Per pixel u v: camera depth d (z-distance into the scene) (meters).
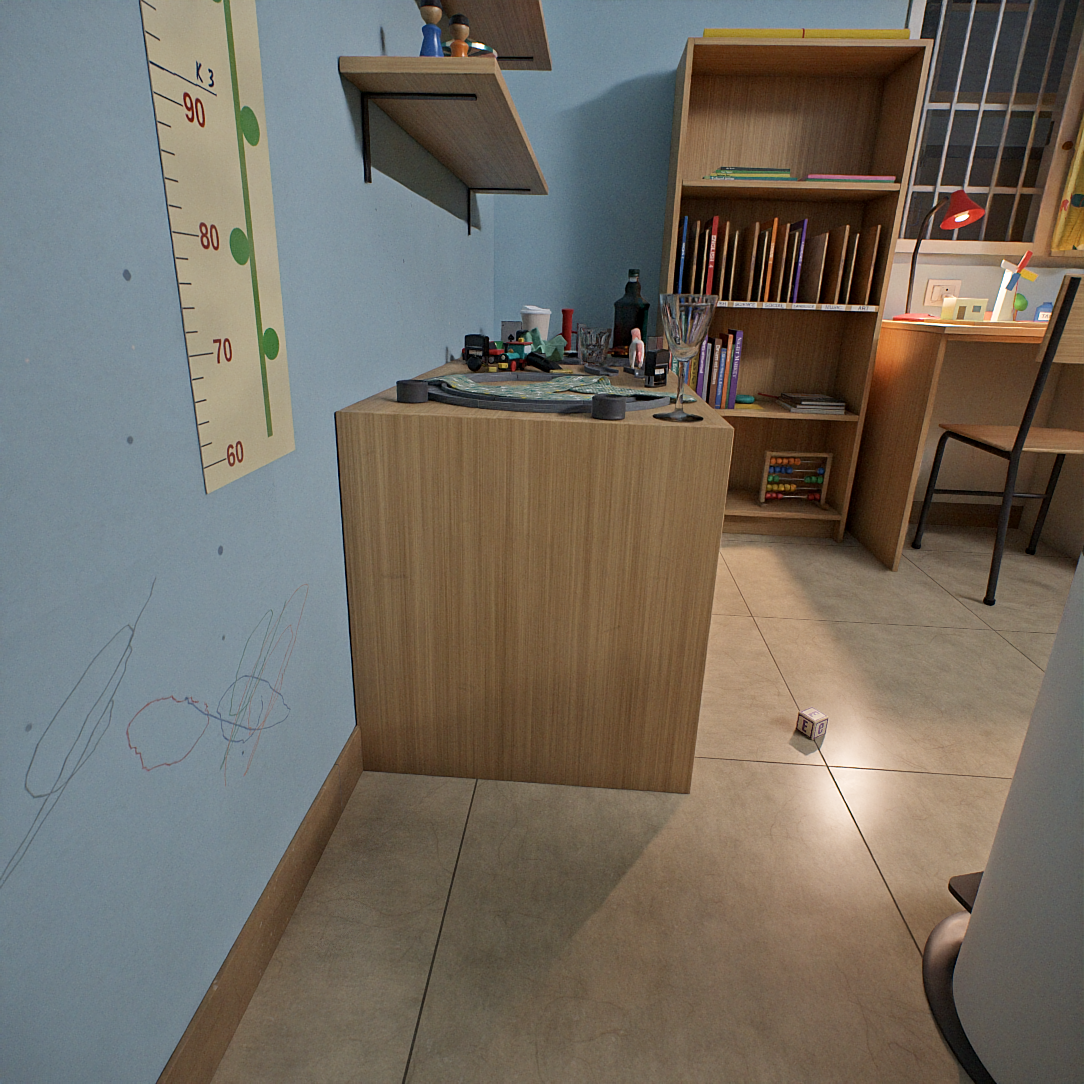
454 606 1.039
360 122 1.003
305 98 0.814
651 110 2.205
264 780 0.798
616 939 0.862
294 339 0.818
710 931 0.878
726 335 2.210
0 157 0.405
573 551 0.997
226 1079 0.697
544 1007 0.777
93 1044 0.526
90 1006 0.520
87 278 0.479
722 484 0.950
